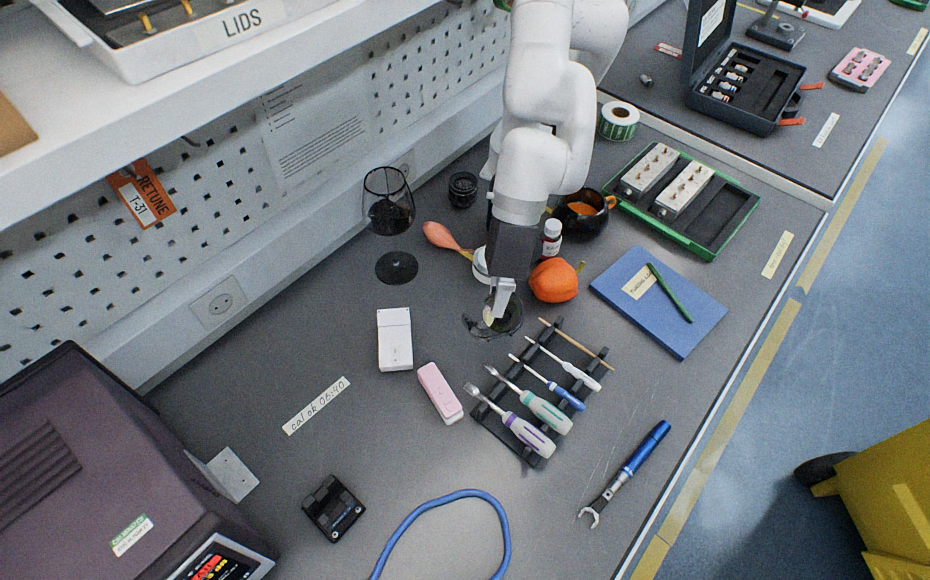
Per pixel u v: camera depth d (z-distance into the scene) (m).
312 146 0.849
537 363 0.860
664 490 0.754
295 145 0.819
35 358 0.674
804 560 1.471
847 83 1.386
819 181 1.161
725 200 1.103
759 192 1.133
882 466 1.262
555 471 0.762
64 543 0.479
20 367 0.665
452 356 0.869
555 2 0.633
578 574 0.684
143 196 0.634
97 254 0.662
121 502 0.501
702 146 1.252
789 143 1.238
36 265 0.611
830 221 2.274
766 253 1.028
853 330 1.939
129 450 0.531
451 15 0.943
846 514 1.549
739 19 1.591
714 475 1.604
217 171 0.735
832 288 2.054
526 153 0.644
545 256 0.978
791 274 1.006
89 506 0.498
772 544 1.493
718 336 0.910
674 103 1.319
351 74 0.830
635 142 1.220
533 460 0.765
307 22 0.477
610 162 1.175
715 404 0.837
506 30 1.107
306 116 0.804
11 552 0.473
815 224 1.080
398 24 0.852
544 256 0.979
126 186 0.611
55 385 0.570
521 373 0.836
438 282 0.959
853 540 1.506
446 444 0.781
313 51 0.483
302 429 0.787
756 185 1.146
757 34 1.510
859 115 1.315
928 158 2.557
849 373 1.831
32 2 0.425
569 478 0.757
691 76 1.305
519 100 0.651
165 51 0.410
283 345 0.871
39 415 0.549
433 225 0.981
